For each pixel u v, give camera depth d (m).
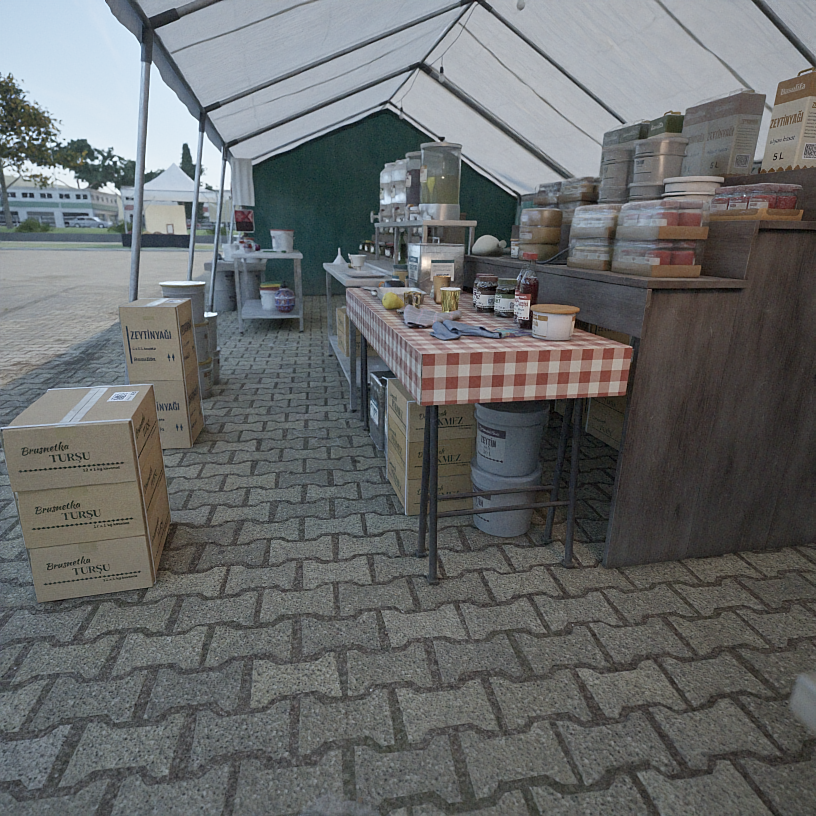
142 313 2.440
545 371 1.459
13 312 6.744
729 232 1.553
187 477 2.353
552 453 2.678
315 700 1.245
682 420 1.638
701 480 1.728
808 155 1.818
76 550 1.532
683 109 4.479
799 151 1.808
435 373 1.392
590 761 1.112
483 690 1.281
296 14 3.239
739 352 1.607
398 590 1.632
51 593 1.550
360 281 2.975
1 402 3.301
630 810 1.019
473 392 1.431
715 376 1.614
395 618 1.514
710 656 1.402
